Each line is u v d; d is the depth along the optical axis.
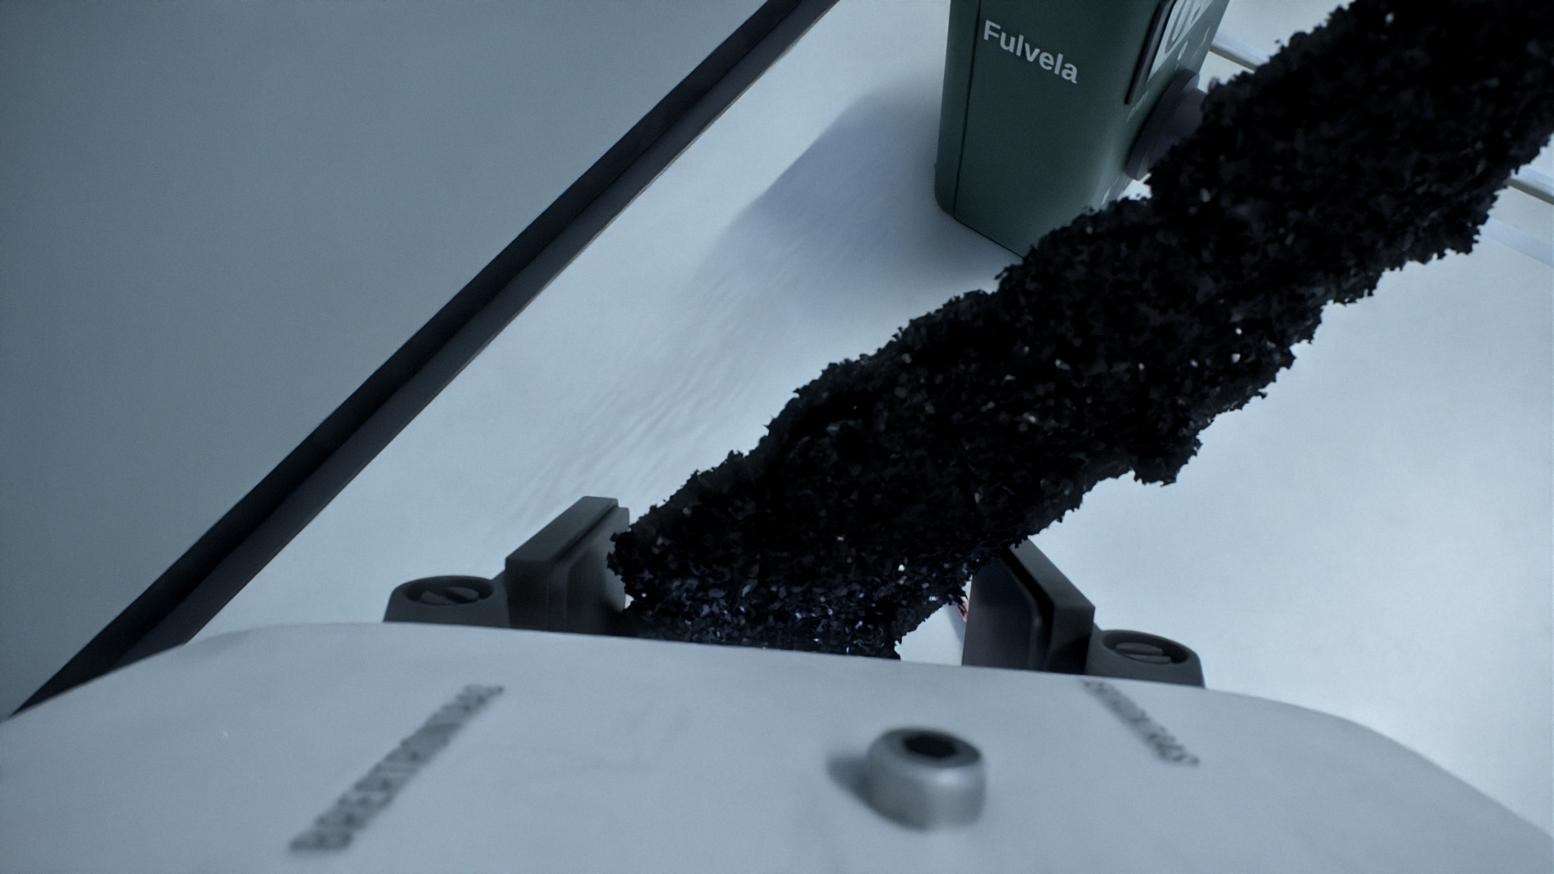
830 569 0.106
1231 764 0.054
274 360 0.194
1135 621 0.199
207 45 0.149
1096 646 0.098
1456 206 0.078
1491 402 0.215
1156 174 0.080
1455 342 0.222
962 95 0.200
